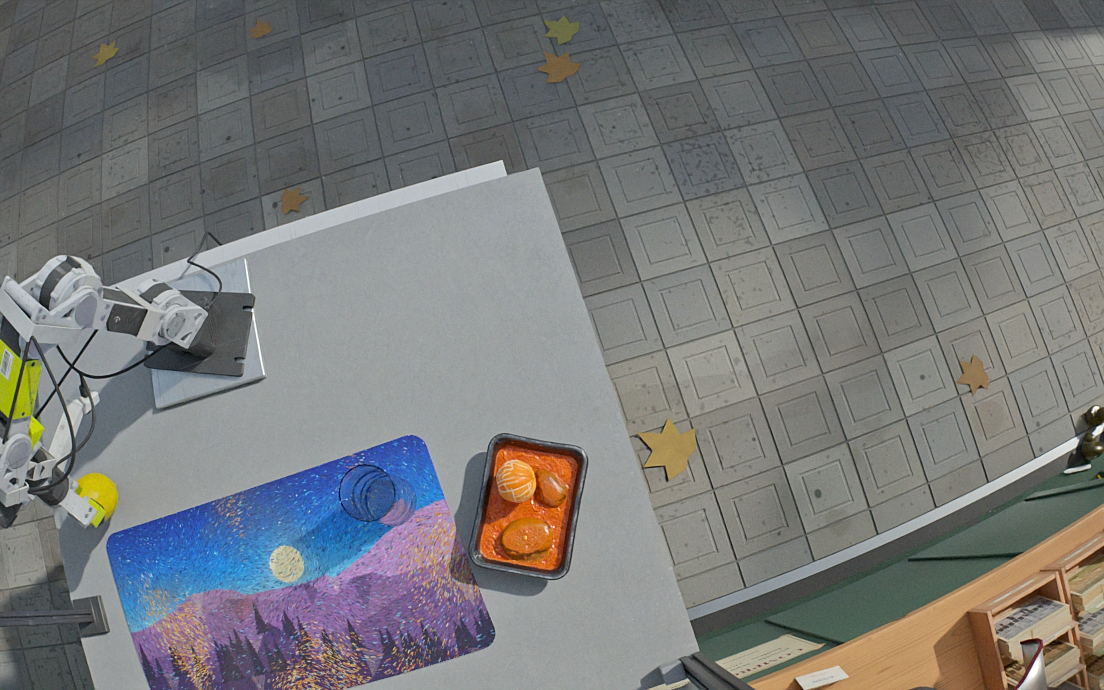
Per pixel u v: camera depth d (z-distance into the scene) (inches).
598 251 83.28
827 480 76.32
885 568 69.86
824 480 76.32
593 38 92.14
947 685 40.98
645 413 78.07
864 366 80.17
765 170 87.05
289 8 93.35
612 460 40.57
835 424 78.15
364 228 44.23
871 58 93.14
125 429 39.99
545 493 38.73
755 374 79.61
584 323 42.83
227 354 40.75
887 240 84.89
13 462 26.53
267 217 83.64
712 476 76.26
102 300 30.05
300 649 36.65
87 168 85.50
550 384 41.74
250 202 84.19
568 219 84.43
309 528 38.75
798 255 83.88
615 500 39.93
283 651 36.55
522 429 40.95
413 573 38.28
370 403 41.11
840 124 89.70
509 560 38.02
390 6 93.35
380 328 42.41
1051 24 98.38
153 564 37.53
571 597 38.29
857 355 80.53
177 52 91.21
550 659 37.23
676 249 83.62
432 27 92.24
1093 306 83.40
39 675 65.30
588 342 42.51
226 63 90.46
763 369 79.89
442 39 91.64
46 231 82.60
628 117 88.62
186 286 42.29
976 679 41.04
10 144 86.82
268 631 36.85
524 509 38.88
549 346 42.38
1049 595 41.36
